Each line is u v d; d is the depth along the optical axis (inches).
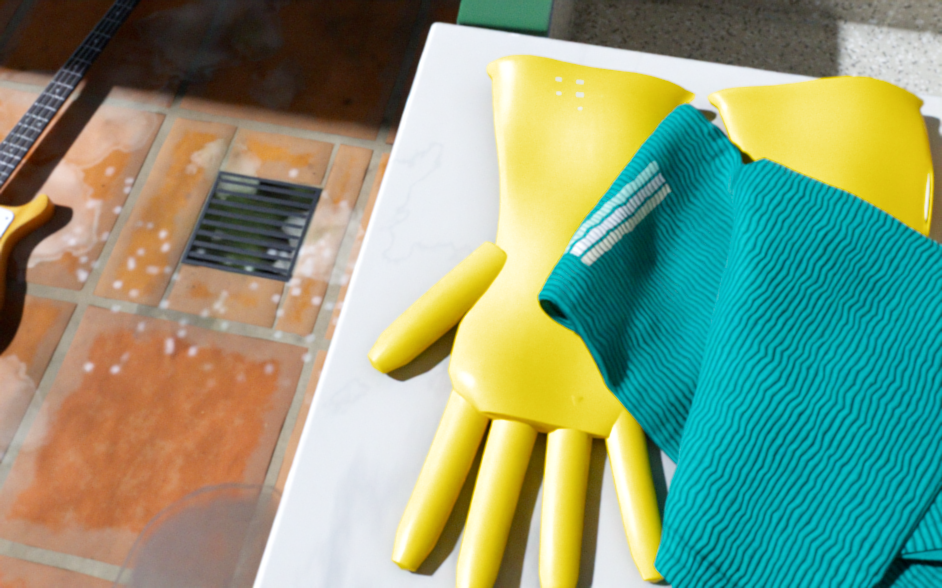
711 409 16.68
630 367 17.59
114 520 52.52
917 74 39.83
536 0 24.62
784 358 16.65
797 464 16.21
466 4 24.60
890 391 16.53
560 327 18.20
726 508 16.12
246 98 67.72
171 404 55.95
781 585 15.78
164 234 62.02
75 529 52.32
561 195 19.64
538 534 16.95
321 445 17.88
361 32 70.74
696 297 18.62
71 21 71.95
